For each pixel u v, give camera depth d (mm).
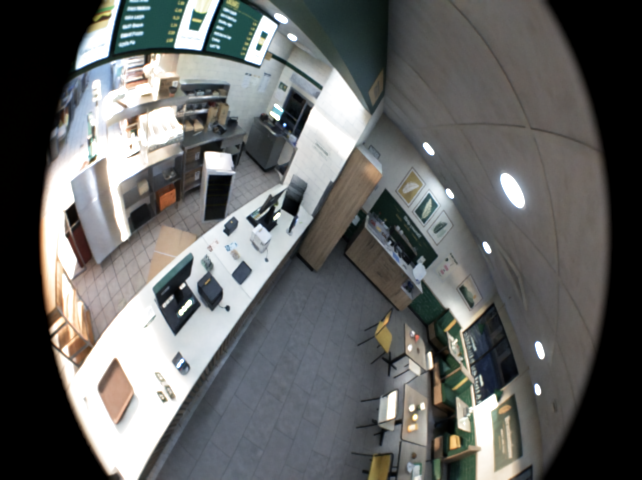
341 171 2650
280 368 2014
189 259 822
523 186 340
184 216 2209
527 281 637
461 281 4017
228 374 1561
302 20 272
